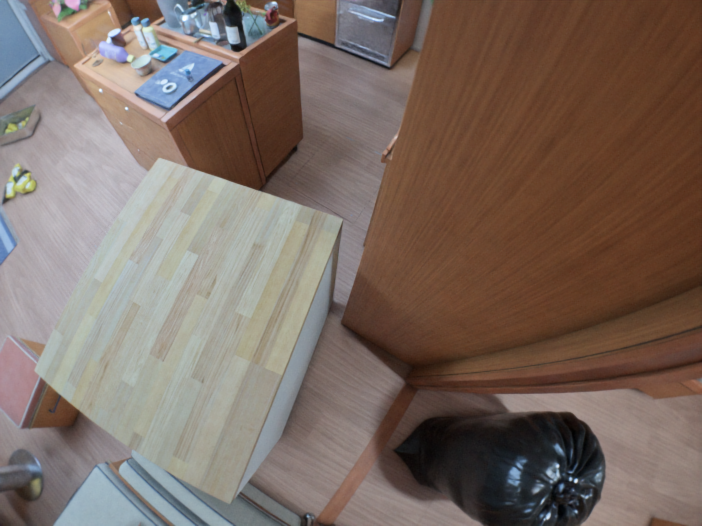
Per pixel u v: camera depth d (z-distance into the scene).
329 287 1.173
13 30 2.328
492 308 0.589
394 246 0.632
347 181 2.061
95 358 0.644
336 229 0.855
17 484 0.887
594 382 0.382
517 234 0.398
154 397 0.616
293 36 1.425
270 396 0.641
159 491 0.824
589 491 0.595
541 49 0.217
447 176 0.401
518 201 0.356
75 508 0.720
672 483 0.988
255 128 1.577
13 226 1.788
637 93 0.185
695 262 0.231
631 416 1.277
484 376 0.713
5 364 0.977
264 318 0.730
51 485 1.013
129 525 0.731
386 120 2.354
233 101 1.328
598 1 0.160
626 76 0.183
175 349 0.679
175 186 0.907
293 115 1.845
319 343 1.561
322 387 1.450
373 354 1.539
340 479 1.222
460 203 0.425
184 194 0.894
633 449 1.169
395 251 0.646
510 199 0.362
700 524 0.755
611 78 0.193
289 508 1.138
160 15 2.819
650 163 0.213
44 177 2.019
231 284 0.768
